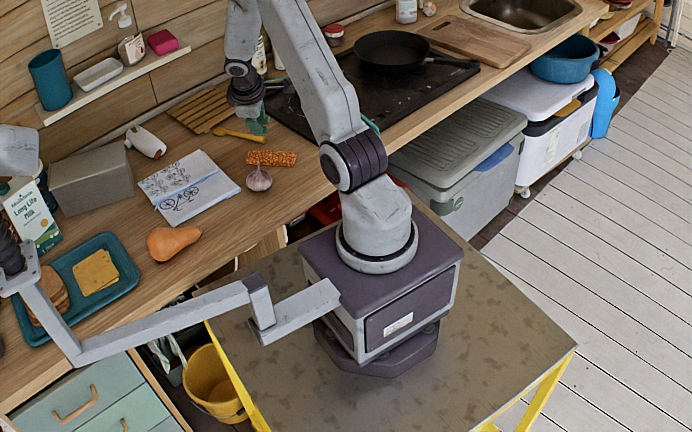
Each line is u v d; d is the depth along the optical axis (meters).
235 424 1.566
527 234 2.102
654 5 3.384
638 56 3.222
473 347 0.914
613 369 1.613
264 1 0.709
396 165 1.745
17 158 0.428
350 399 0.854
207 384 1.627
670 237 2.027
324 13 1.745
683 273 1.877
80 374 0.954
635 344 1.672
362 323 0.755
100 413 1.045
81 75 1.221
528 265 1.984
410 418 0.822
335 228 0.848
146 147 1.284
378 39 1.670
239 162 1.289
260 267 1.076
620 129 2.604
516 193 2.282
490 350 0.907
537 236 2.090
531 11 2.141
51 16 1.092
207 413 1.441
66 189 1.123
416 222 0.849
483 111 1.893
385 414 0.830
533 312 0.959
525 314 0.957
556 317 1.799
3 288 0.455
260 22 0.831
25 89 1.134
